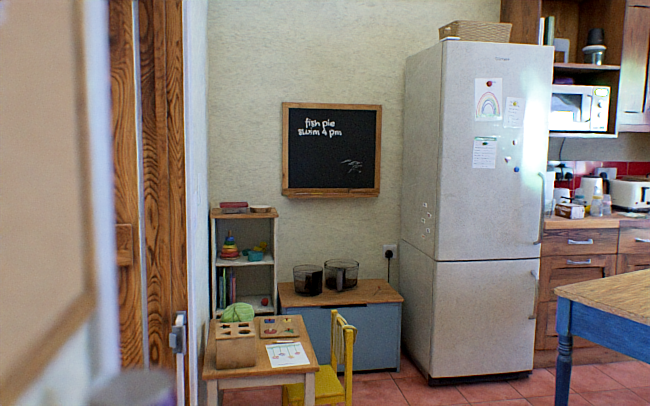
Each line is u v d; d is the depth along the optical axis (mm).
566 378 2065
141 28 1533
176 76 1570
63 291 441
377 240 3249
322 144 3088
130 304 1600
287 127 3026
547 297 2885
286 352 2048
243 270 3075
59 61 435
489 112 2555
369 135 3138
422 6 3116
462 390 2723
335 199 3161
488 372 2743
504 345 2741
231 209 2954
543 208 2624
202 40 2426
